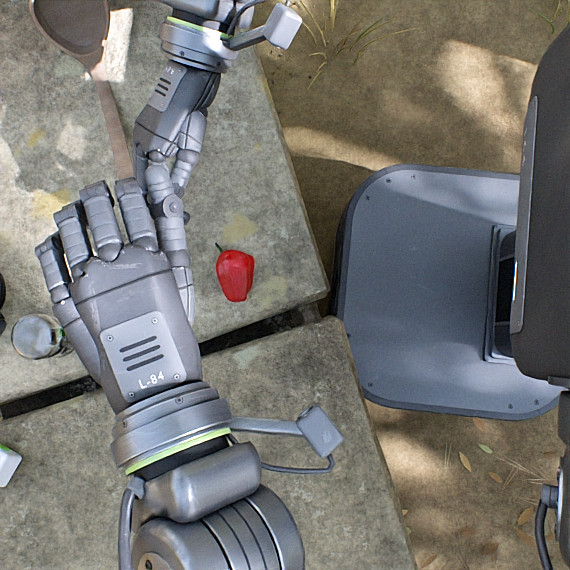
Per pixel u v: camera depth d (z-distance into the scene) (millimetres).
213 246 633
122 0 658
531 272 479
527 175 508
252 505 310
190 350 325
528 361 467
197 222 635
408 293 1102
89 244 329
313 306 731
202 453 305
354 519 607
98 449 613
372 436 615
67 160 641
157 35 654
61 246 339
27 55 652
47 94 648
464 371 1089
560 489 399
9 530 606
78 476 611
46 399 693
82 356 322
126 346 313
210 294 628
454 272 1105
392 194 1119
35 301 627
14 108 647
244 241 633
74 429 615
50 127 645
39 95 648
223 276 607
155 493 295
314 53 1328
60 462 612
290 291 628
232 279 605
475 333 1095
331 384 620
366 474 611
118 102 647
